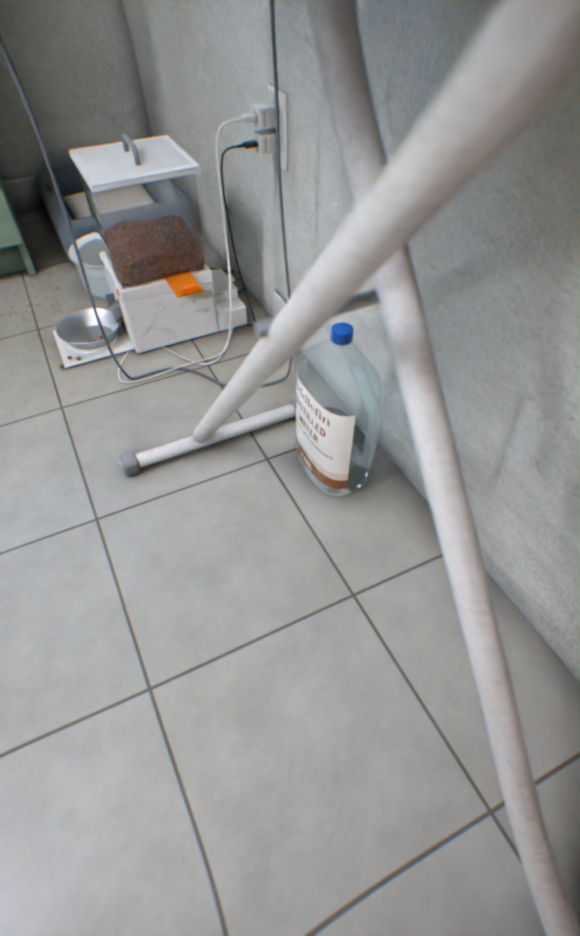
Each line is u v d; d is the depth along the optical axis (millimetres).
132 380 1083
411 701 666
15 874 558
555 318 520
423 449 380
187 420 1005
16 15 1403
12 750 629
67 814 587
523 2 138
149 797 597
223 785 605
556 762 618
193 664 698
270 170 974
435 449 375
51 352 1148
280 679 684
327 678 685
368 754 626
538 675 685
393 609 747
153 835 573
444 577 780
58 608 752
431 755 625
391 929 525
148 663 699
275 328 370
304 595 762
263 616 741
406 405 380
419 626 731
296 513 858
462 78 157
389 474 912
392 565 794
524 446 624
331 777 610
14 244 1276
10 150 1532
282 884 545
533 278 527
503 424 643
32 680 684
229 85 1007
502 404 633
